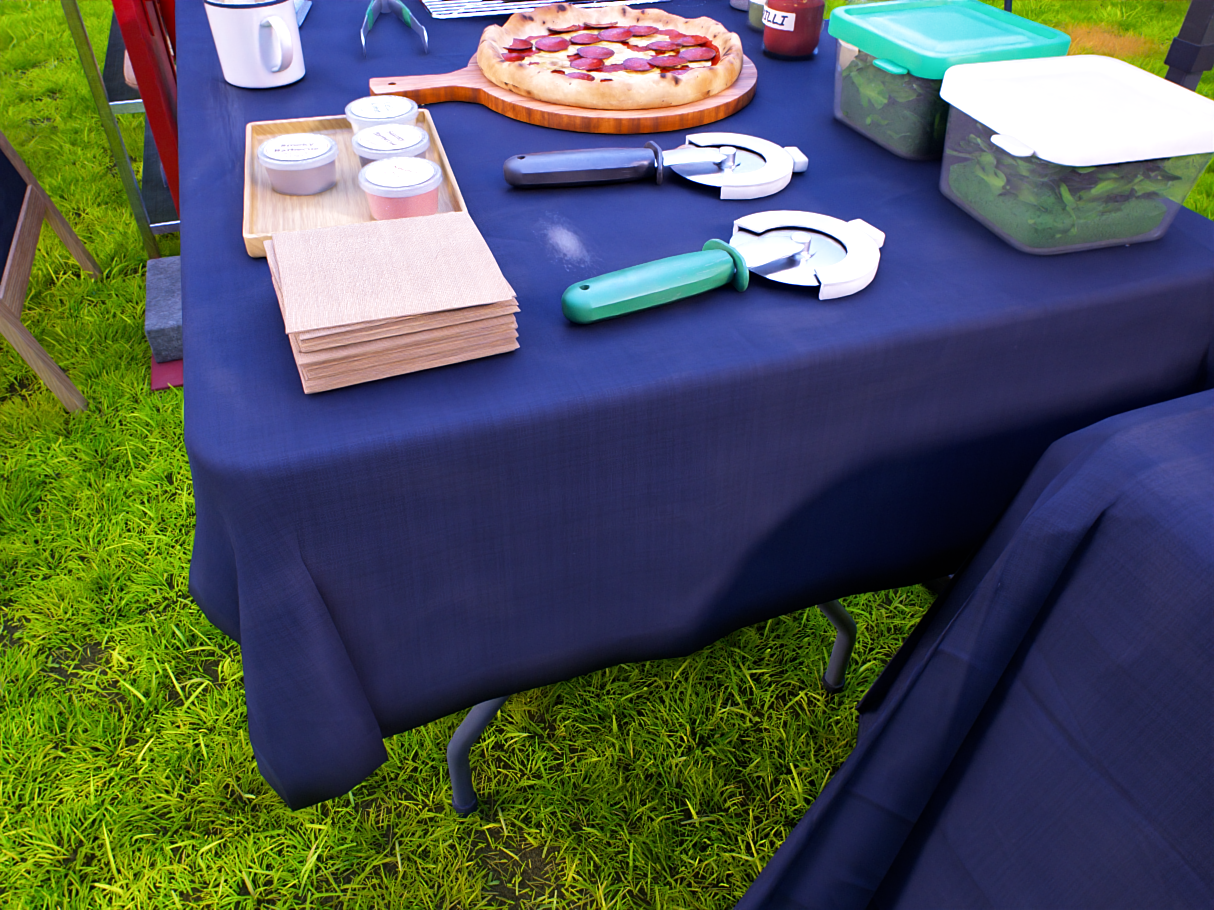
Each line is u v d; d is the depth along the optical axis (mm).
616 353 560
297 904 1024
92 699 1220
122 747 1168
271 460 479
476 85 882
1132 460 493
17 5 3710
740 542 636
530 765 1161
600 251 662
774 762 1152
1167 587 464
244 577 512
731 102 867
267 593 514
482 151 800
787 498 631
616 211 713
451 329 528
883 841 676
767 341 574
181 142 805
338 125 811
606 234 683
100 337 1892
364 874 1033
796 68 995
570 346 565
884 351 585
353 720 573
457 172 765
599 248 665
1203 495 470
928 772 625
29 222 1800
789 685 1263
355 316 506
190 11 1119
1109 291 635
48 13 3655
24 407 1649
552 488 552
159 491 1505
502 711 1222
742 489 607
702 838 1088
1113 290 636
